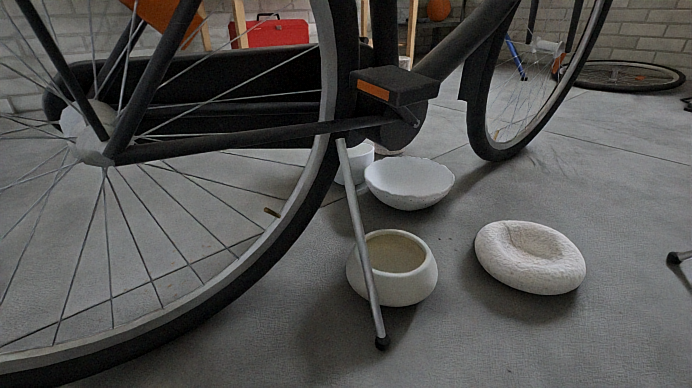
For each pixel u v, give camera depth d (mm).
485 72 770
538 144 1262
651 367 494
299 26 2005
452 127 1438
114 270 680
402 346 527
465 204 893
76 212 870
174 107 431
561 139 1306
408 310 588
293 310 589
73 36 1679
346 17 448
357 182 951
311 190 581
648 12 2250
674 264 686
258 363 503
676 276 656
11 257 717
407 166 983
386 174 972
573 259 627
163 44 298
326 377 484
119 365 502
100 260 707
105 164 331
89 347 451
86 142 311
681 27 2157
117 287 639
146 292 628
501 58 3050
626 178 1018
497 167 1090
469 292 623
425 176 961
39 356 412
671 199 909
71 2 1631
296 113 547
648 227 798
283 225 584
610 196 925
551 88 2065
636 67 2234
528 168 1082
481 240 685
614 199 911
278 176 1043
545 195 932
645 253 716
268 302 605
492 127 1435
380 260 669
